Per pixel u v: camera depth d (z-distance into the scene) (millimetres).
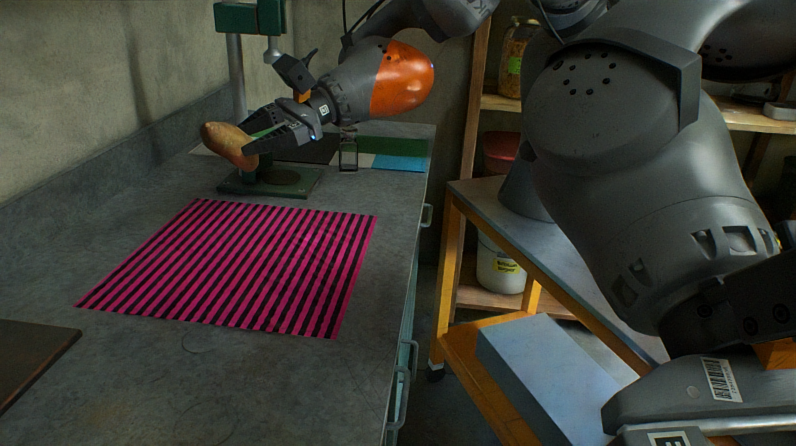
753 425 242
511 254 1149
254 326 650
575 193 329
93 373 568
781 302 204
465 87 1985
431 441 1509
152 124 1078
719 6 304
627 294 296
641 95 289
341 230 885
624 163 299
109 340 616
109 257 779
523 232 1159
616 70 300
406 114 2063
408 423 1563
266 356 605
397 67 865
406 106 913
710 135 306
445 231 1449
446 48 1928
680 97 283
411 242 862
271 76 1785
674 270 272
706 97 320
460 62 1945
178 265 765
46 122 804
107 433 499
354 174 1115
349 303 704
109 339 618
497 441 1519
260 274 754
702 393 239
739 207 278
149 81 1070
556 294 1015
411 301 1462
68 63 838
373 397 556
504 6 1838
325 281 746
